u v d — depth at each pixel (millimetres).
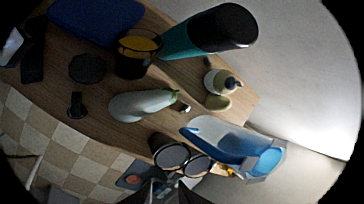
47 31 270
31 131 958
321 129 474
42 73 290
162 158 345
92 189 1266
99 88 360
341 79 211
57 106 324
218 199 1089
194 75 447
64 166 1125
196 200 103
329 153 605
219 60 468
